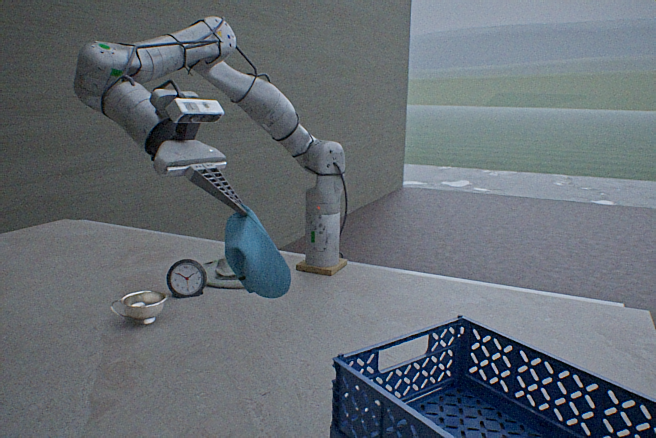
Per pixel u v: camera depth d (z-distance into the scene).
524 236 4.797
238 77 1.173
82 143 2.416
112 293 1.223
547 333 1.047
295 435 0.719
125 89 0.792
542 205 6.252
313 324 1.075
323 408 0.783
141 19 2.660
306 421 0.751
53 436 0.704
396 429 0.582
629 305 3.187
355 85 5.387
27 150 2.167
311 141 1.368
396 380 0.750
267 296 0.776
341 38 4.945
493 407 0.776
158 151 0.736
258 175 3.857
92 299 1.185
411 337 0.753
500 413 0.768
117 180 2.633
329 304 1.181
